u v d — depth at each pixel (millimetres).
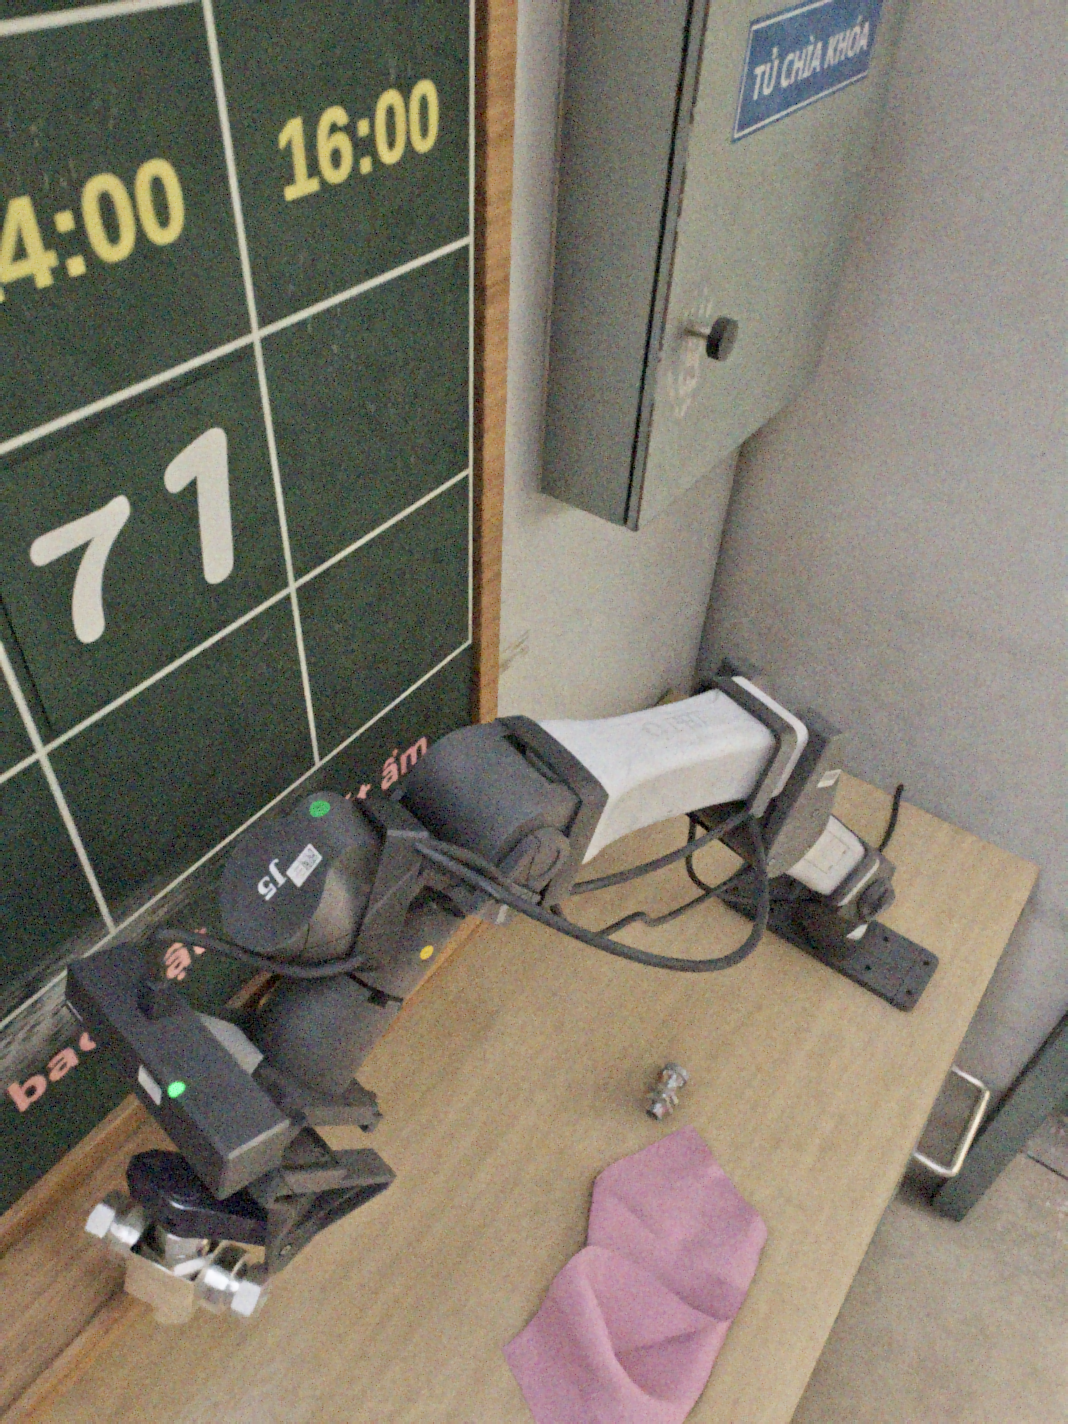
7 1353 582
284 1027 498
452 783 503
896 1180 853
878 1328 1508
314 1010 496
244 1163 412
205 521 499
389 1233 805
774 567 1167
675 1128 873
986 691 1097
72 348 406
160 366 443
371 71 467
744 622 1235
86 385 418
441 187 536
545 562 846
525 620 862
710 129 587
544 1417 721
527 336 684
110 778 525
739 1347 761
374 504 604
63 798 505
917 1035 945
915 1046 937
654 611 1105
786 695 1259
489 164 547
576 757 528
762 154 652
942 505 1013
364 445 574
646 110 578
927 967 984
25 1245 621
